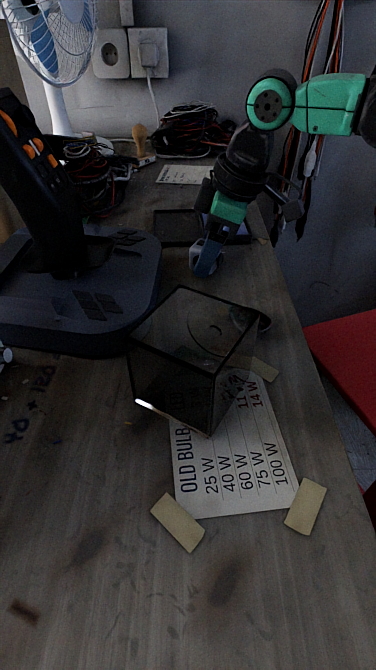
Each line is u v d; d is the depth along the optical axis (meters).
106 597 0.207
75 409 0.303
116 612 0.202
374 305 1.329
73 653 0.189
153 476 0.259
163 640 0.193
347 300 1.312
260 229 0.541
